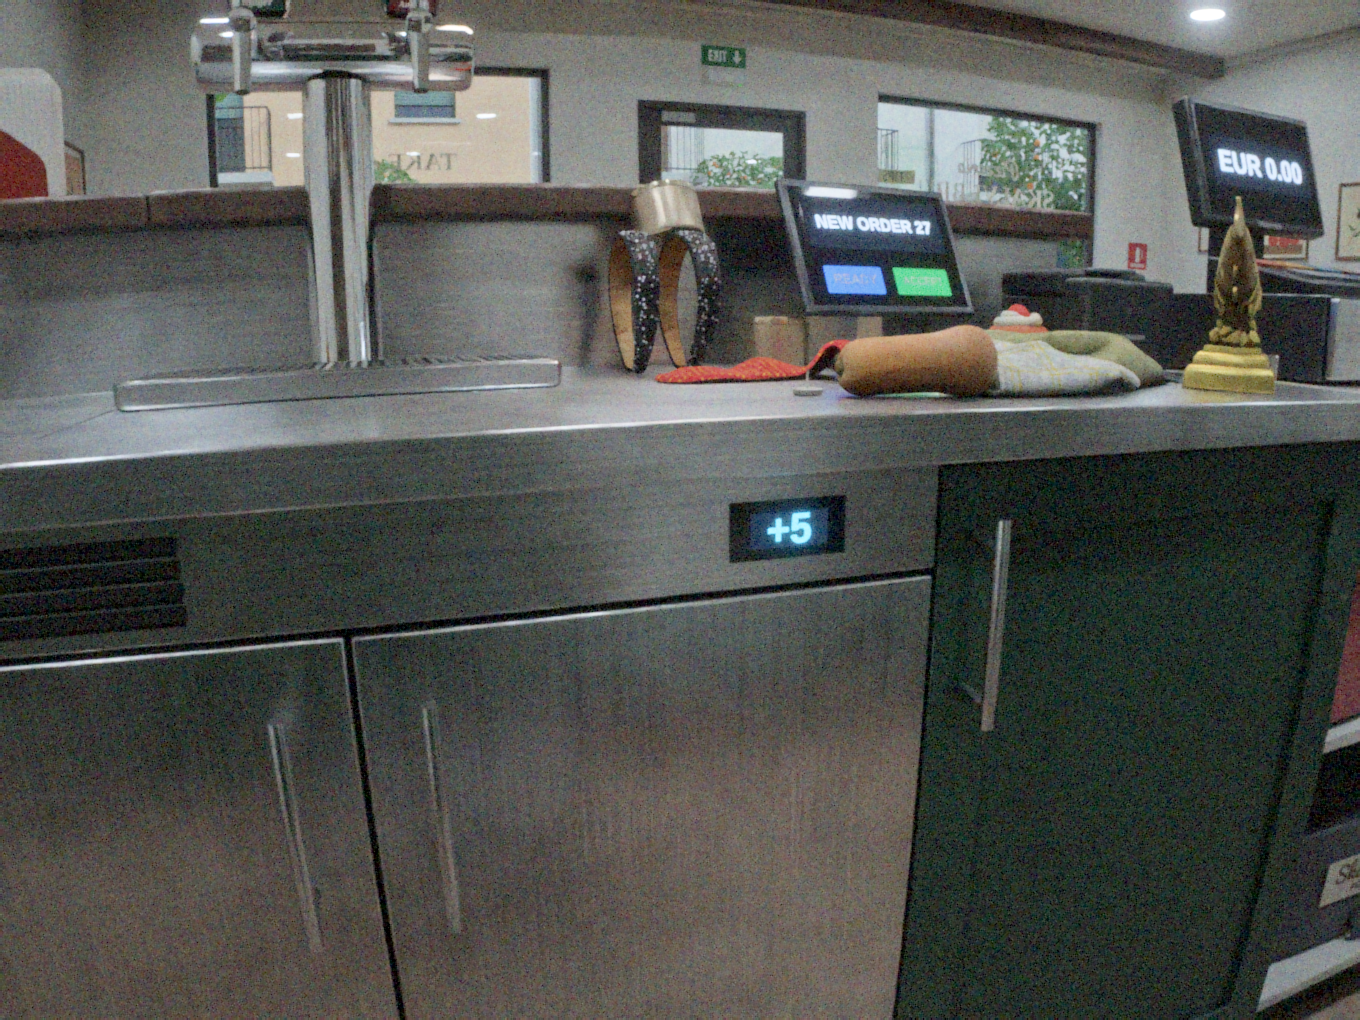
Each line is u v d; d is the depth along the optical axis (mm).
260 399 785
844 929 768
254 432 580
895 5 5213
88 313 973
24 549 512
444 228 1079
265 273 1027
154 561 540
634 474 596
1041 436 689
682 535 645
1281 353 1031
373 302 996
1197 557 817
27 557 512
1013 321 1073
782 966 756
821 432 631
